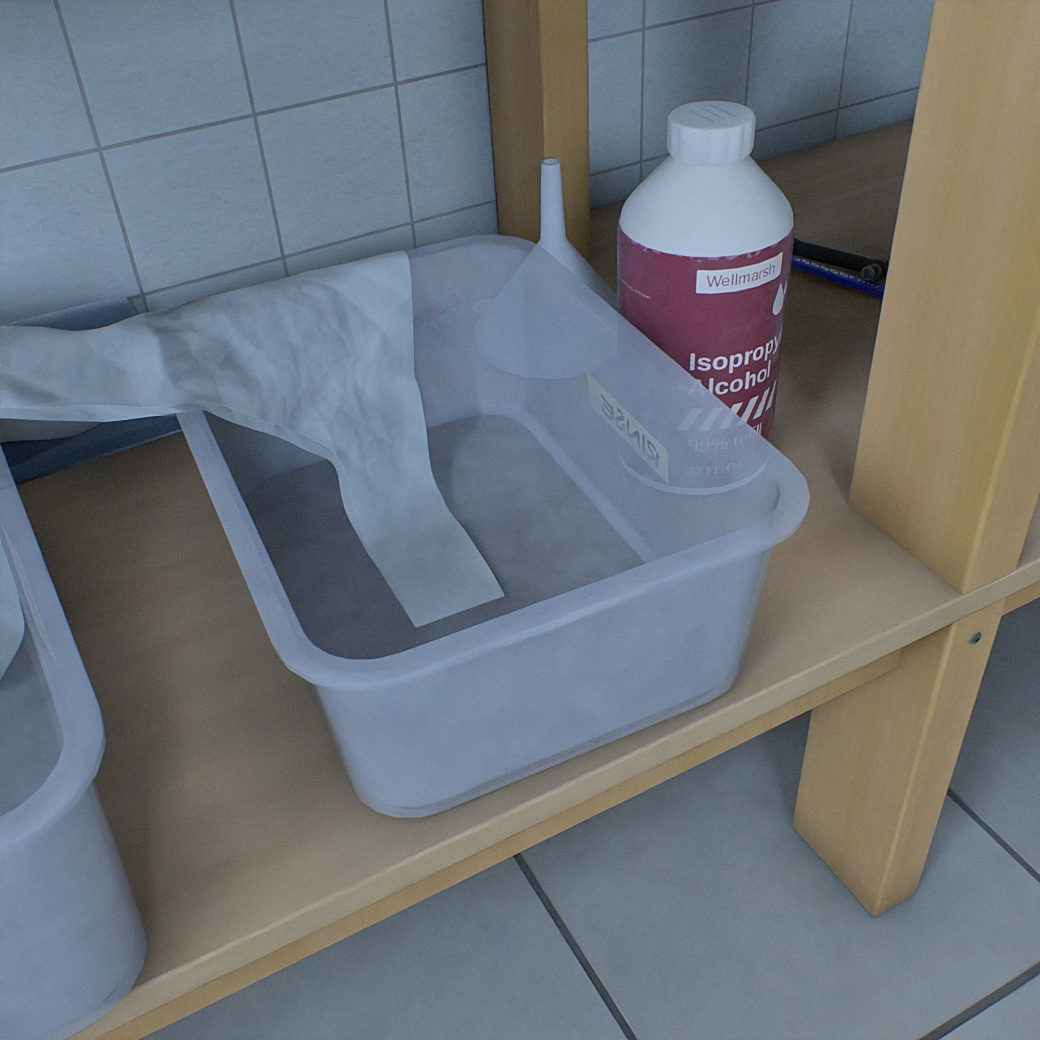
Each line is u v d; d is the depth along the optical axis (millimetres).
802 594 566
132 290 807
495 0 784
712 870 787
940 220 489
